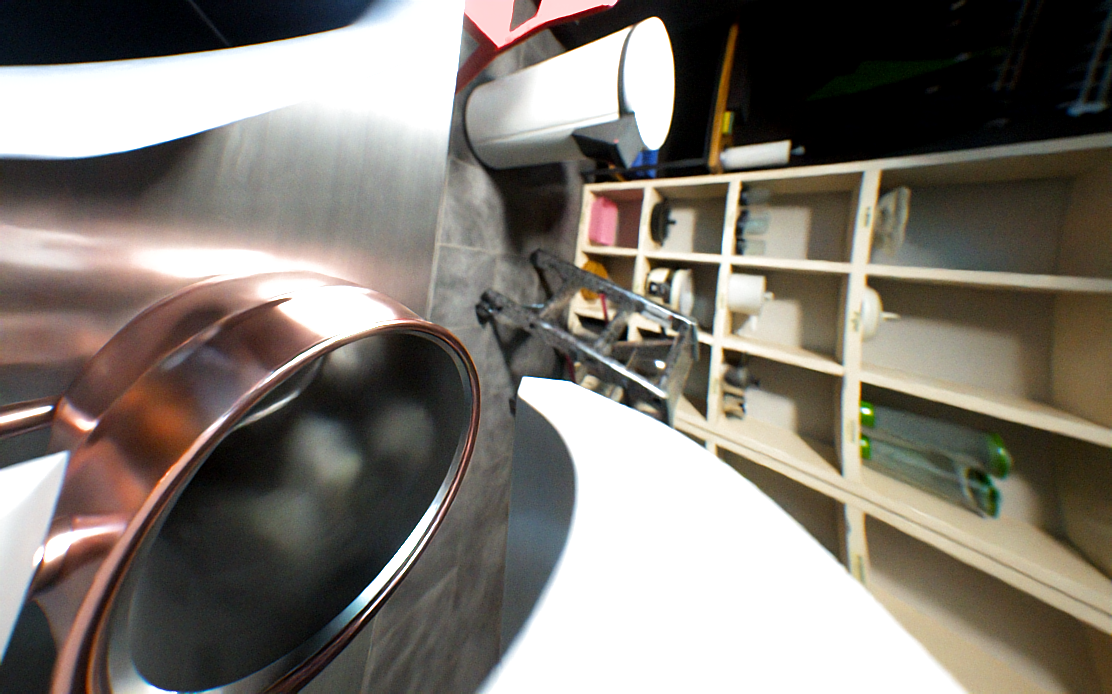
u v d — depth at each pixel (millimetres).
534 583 59
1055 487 1301
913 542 1438
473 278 1406
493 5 812
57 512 86
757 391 1710
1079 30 1377
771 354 1440
